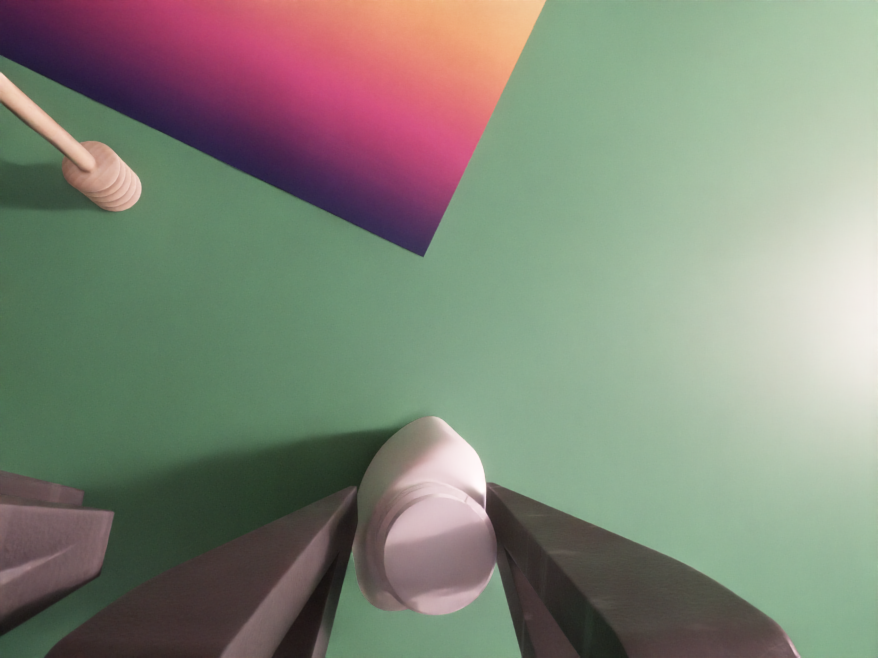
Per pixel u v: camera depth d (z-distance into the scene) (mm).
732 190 286
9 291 235
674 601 74
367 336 251
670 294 273
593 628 74
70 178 220
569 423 257
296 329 248
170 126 254
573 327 264
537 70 283
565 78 284
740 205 286
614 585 80
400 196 263
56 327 236
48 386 232
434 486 119
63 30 255
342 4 274
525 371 258
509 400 255
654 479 258
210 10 265
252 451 238
